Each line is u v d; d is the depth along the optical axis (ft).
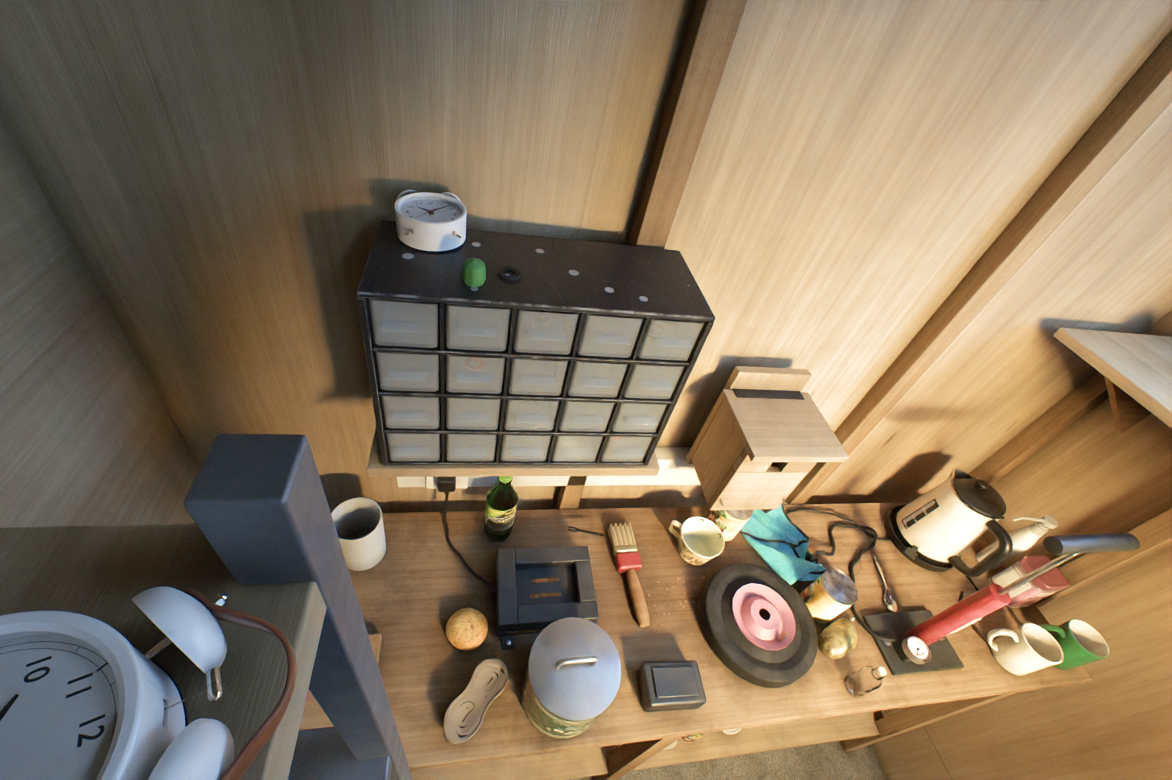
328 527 0.705
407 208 1.912
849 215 2.459
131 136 1.820
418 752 2.601
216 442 0.566
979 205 2.518
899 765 5.325
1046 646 3.465
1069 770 3.856
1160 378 2.814
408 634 2.995
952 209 2.514
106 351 2.284
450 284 1.767
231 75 1.730
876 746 5.625
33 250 1.885
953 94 2.105
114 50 1.641
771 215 2.402
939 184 2.402
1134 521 3.540
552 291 1.854
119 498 2.410
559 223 2.286
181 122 1.810
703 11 1.675
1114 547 2.525
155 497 2.691
